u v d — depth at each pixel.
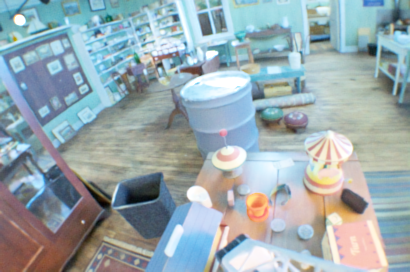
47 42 3.406
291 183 0.833
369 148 1.771
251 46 5.165
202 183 0.969
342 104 2.541
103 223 1.821
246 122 1.717
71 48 3.967
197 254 0.519
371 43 3.883
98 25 4.392
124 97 5.220
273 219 0.728
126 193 1.573
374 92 2.586
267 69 2.986
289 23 4.500
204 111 1.624
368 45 3.798
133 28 5.497
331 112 2.454
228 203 0.837
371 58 3.733
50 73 3.527
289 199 0.770
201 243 0.546
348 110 2.392
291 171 0.889
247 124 1.761
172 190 2.023
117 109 4.567
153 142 2.901
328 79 3.287
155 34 5.463
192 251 0.521
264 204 0.737
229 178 0.949
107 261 1.449
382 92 2.531
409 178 1.337
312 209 0.701
